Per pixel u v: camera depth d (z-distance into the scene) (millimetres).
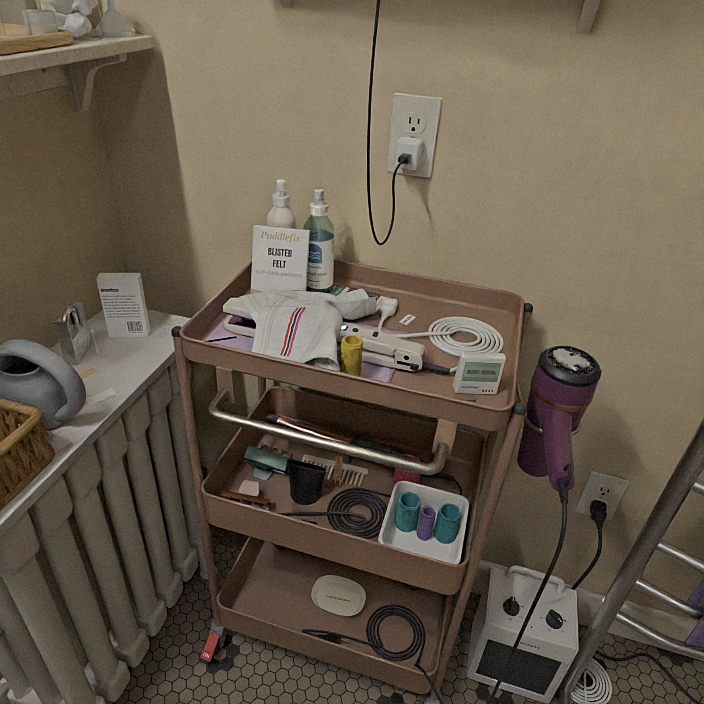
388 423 1117
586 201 820
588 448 1052
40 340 953
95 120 968
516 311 897
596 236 843
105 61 835
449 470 1093
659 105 732
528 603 1095
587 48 721
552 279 898
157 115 942
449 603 1227
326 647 1067
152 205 1041
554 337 951
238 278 893
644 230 819
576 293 899
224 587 1137
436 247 925
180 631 1238
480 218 878
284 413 1186
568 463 633
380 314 888
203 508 967
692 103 720
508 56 751
